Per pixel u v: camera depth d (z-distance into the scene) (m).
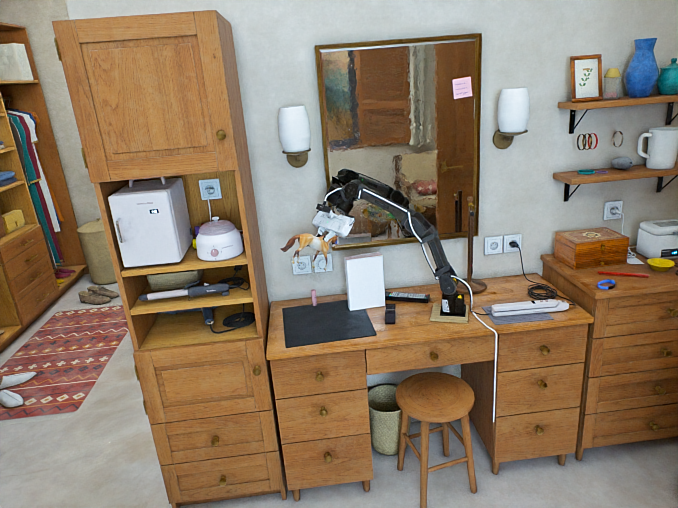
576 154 2.209
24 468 2.479
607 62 2.092
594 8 2.017
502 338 1.943
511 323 1.933
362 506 2.109
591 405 2.110
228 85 1.633
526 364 1.994
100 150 1.610
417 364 1.945
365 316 2.075
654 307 1.990
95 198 4.906
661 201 2.322
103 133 1.600
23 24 4.365
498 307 1.973
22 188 4.111
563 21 2.022
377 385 2.500
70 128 4.676
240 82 1.980
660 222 2.216
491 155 2.173
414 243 2.272
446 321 1.980
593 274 2.089
